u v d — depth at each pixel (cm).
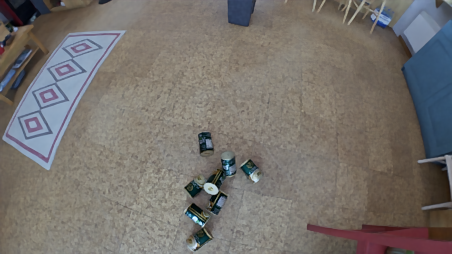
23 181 91.2
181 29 150.8
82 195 91.4
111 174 97.8
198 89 122.2
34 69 140.4
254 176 91.4
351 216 86.5
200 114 114.3
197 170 100.0
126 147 105.0
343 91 124.1
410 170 95.7
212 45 140.8
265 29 151.7
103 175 97.3
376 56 147.1
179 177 98.3
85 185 94.1
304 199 92.6
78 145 104.8
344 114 115.4
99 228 84.0
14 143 103.1
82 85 125.5
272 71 129.7
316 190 94.4
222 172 91.9
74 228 82.3
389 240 34.5
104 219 86.5
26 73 139.0
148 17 162.1
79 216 85.8
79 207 88.1
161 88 122.8
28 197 86.7
